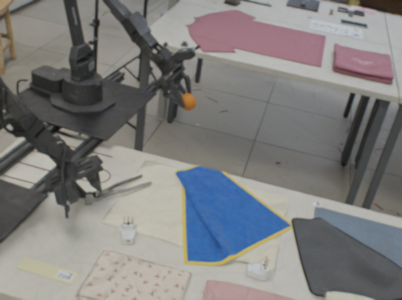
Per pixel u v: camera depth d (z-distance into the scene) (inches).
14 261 45.21
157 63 61.57
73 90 65.67
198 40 97.79
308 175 119.94
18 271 44.32
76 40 64.15
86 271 45.38
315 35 110.28
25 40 163.85
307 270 49.17
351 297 45.28
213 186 58.31
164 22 104.41
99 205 53.21
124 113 67.32
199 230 51.86
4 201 49.49
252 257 49.60
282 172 119.48
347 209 58.65
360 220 57.04
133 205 53.90
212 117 137.52
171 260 47.96
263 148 127.51
